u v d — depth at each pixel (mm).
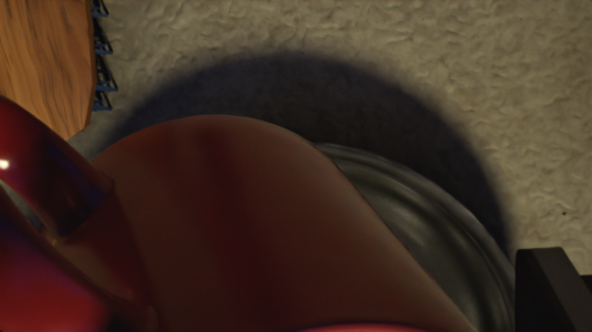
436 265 513
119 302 172
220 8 500
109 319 169
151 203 213
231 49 503
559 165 502
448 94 500
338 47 499
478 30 492
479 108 500
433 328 169
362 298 172
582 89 494
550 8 488
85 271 208
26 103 473
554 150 501
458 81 498
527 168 504
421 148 506
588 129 498
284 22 499
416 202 494
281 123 508
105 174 235
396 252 201
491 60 495
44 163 227
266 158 227
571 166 502
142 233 204
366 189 503
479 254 487
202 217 201
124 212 215
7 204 168
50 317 166
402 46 497
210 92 508
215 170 219
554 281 170
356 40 498
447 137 504
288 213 200
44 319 166
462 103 500
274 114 508
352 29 497
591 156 500
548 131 499
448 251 506
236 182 213
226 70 505
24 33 466
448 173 507
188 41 504
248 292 174
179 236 197
